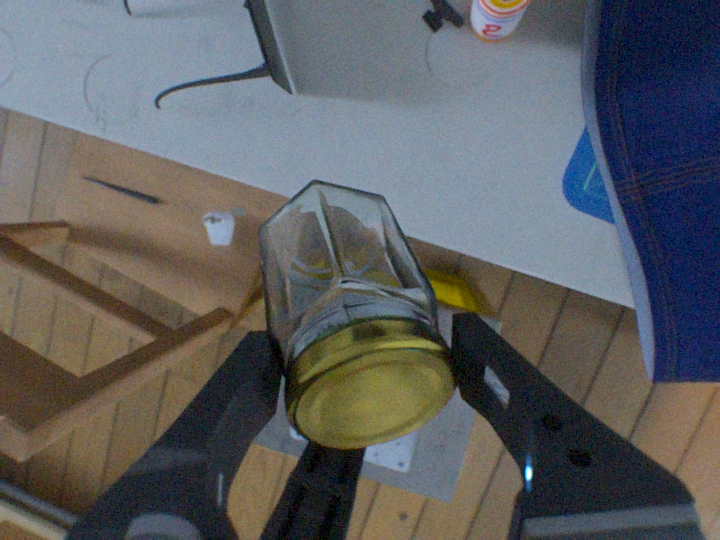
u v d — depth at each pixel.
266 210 0.717
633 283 0.362
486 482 1.182
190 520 0.108
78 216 0.779
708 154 0.339
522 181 0.371
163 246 0.757
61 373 0.453
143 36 0.412
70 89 0.432
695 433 1.072
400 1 0.369
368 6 0.374
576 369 1.102
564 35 0.351
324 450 0.441
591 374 1.097
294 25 0.387
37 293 1.352
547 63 0.356
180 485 0.116
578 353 1.096
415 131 0.381
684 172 0.344
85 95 0.430
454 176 0.380
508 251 0.381
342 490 0.386
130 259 0.772
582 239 0.369
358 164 0.393
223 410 0.138
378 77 0.380
